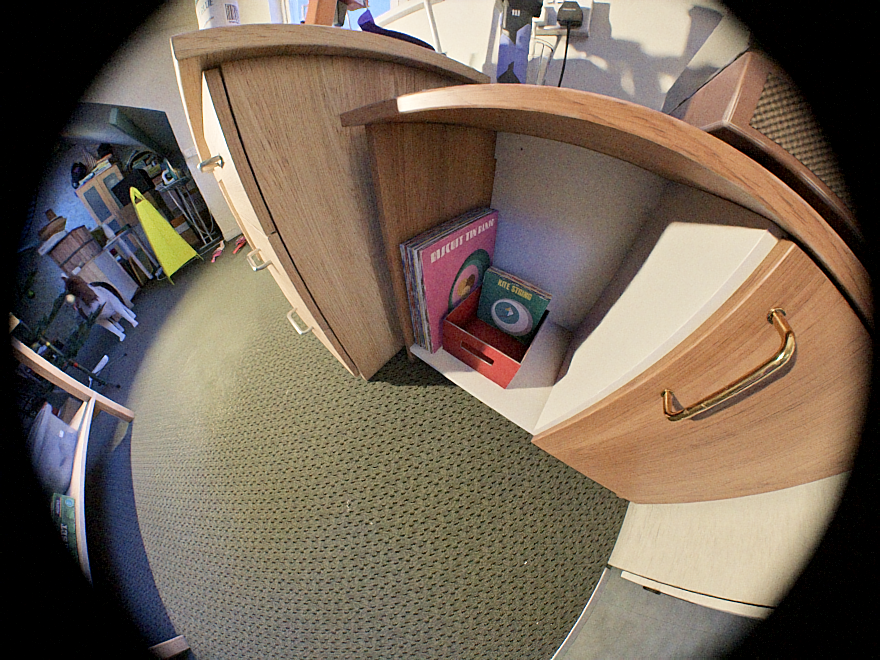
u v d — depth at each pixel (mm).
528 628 193
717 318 88
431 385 607
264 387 571
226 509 311
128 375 488
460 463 468
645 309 206
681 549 141
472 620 220
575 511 369
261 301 853
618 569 245
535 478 435
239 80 77
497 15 173
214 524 271
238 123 108
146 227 686
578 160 314
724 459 110
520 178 435
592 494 389
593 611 188
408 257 363
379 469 452
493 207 538
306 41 81
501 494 416
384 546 333
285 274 278
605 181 307
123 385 443
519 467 456
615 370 221
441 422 537
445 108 113
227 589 167
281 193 199
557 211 434
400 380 615
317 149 199
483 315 632
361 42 115
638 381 172
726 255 79
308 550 301
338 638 166
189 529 230
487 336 611
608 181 302
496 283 519
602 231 391
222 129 100
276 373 608
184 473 330
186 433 414
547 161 355
